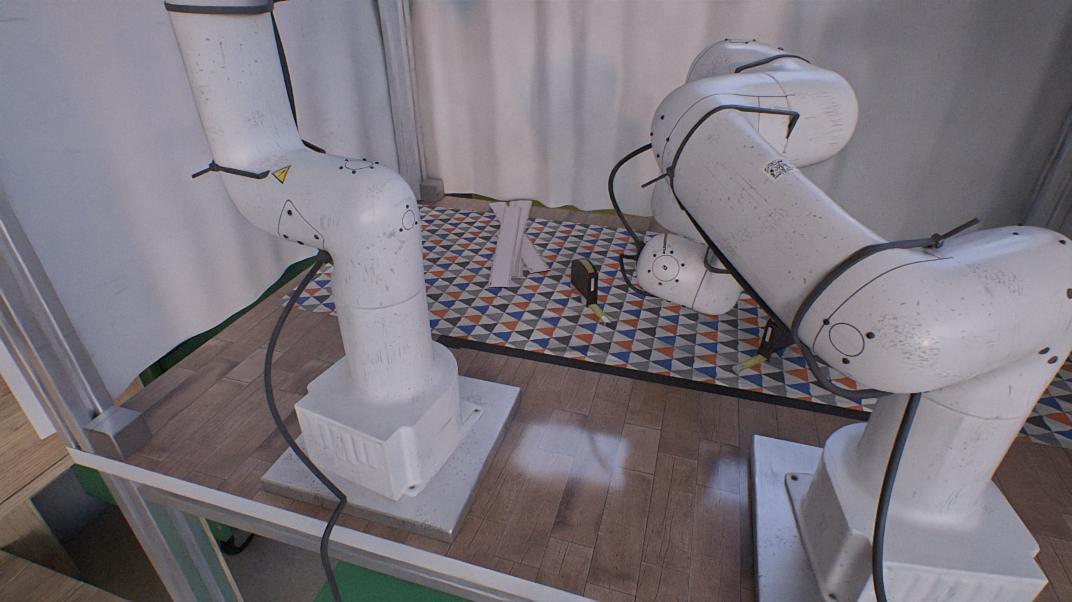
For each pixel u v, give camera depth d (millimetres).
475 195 1550
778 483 524
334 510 522
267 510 532
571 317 798
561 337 757
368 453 487
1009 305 289
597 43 982
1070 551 483
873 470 418
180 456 579
